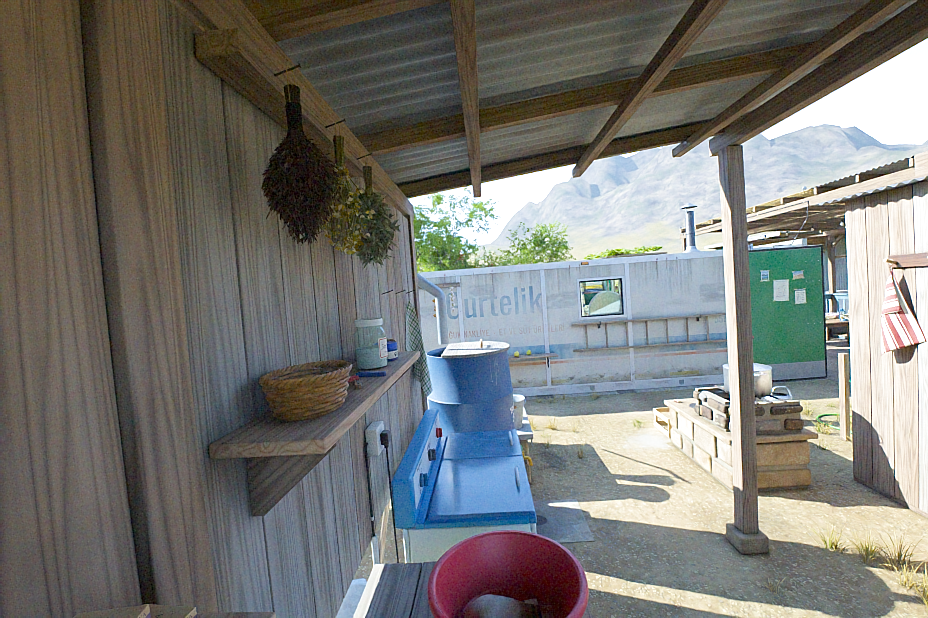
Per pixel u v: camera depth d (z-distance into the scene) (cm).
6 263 32.6
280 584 69.9
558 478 327.7
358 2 77.5
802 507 259.0
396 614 97.0
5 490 31.2
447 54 111.8
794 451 278.7
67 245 37.8
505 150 201.2
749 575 204.5
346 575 99.9
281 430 58.6
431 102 139.7
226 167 63.7
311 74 110.5
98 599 37.9
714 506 269.5
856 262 272.7
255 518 64.5
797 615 177.3
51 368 35.6
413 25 97.2
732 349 222.8
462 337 584.1
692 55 141.7
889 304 243.5
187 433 49.4
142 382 43.4
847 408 348.9
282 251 80.2
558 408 514.5
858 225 269.1
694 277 567.3
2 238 32.4
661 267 568.9
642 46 128.7
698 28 100.0
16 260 33.3
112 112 41.8
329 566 90.6
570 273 574.2
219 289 60.0
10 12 33.7
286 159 63.3
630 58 135.8
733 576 204.9
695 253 565.5
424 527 129.0
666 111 189.4
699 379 572.7
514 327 580.9
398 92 126.8
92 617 30.5
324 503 90.8
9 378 32.2
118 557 40.4
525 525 127.7
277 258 77.8
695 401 368.4
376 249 109.7
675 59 114.1
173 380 47.8
